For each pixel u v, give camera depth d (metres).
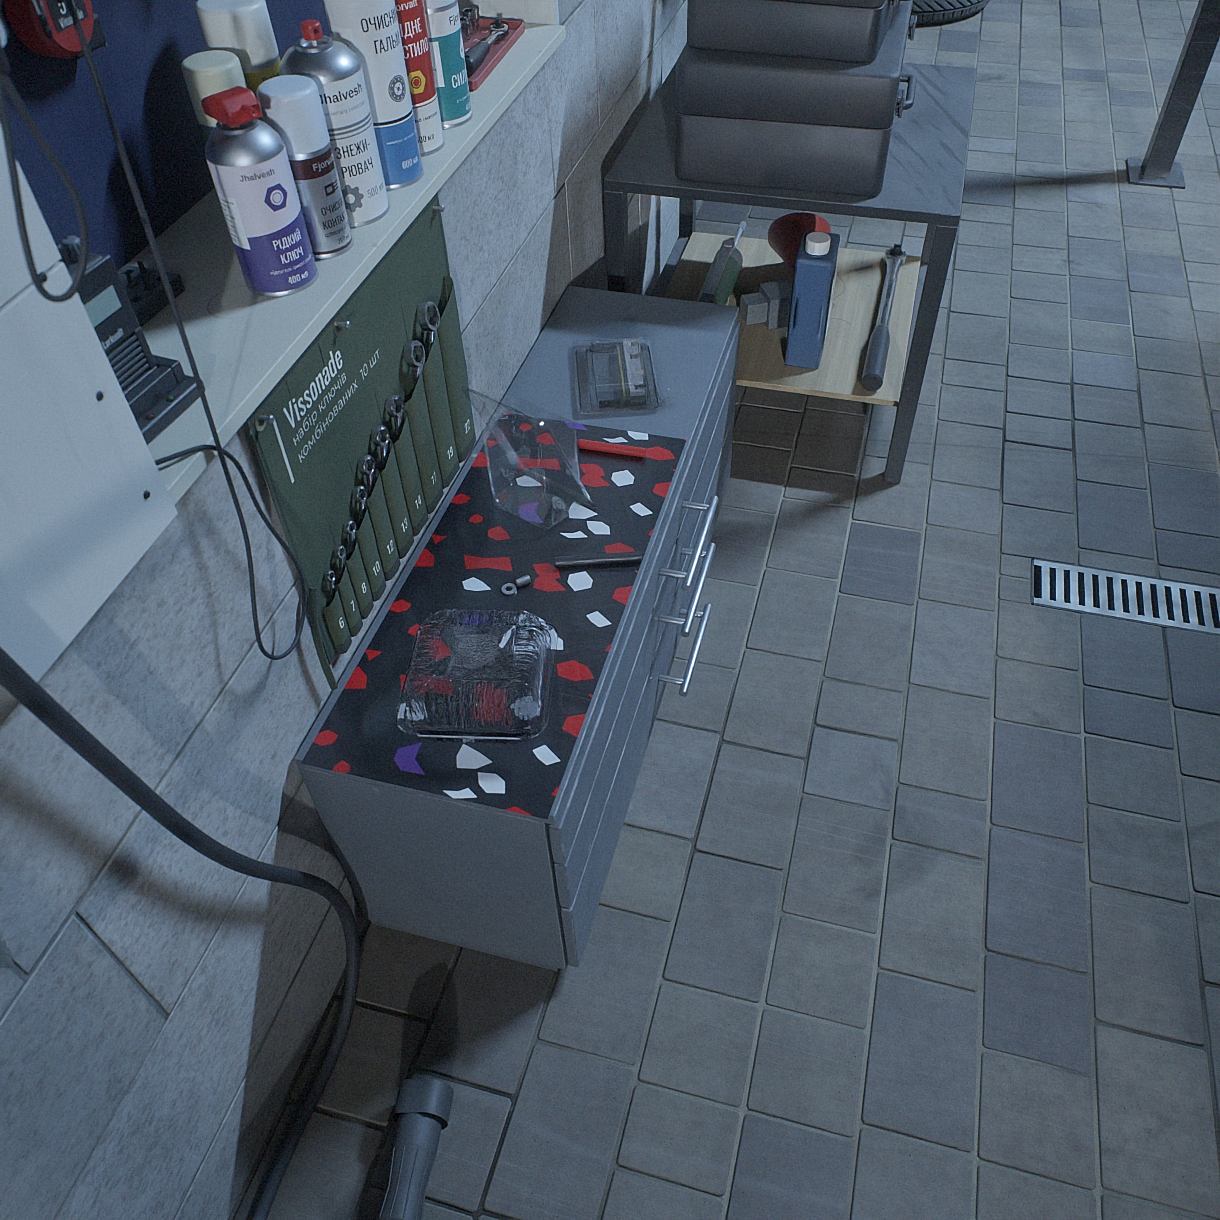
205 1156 1.016
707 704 1.526
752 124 1.486
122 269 0.929
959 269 2.344
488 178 1.258
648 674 1.341
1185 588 1.662
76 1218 0.828
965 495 1.825
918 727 1.490
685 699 1.533
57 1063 0.772
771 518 1.796
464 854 1.085
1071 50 3.205
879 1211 1.076
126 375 0.774
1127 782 1.420
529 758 1.023
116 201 0.945
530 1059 1.187
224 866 0.894
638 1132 1.132
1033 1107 1.141
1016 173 2.656
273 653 0.967
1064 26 3.350
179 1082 0.942
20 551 0.620
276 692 0.986
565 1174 1.106
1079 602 1.740
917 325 1.621
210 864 0.927
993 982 1.236
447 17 1.081
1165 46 3.212
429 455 1.189
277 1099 1.147
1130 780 1.422
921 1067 1.172
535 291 1.498
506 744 1.035
